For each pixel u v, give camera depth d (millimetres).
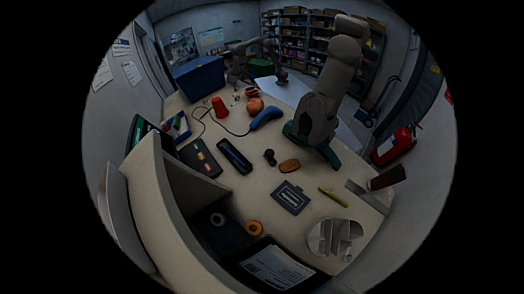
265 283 138
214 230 270
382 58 1116
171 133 448
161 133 316
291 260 203
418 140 274
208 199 271
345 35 107
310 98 218
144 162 69
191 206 230
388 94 1551
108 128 90
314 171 388
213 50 2449
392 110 1004
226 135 498
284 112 567
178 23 1052
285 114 558
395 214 194
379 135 1409
